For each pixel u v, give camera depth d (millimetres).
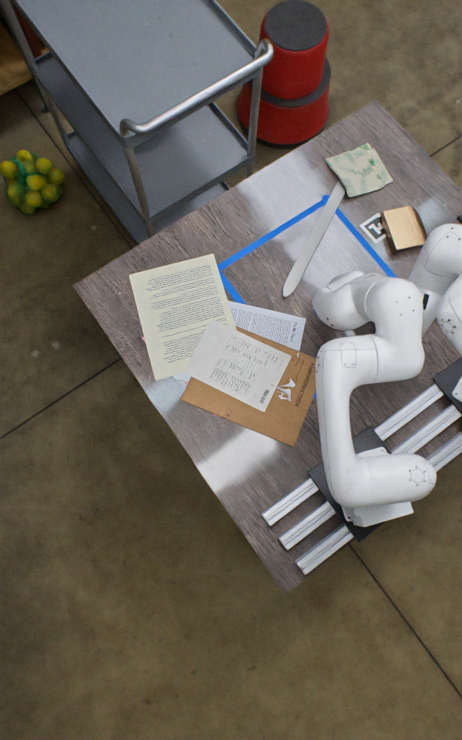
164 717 1633
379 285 759
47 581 1734
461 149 2213
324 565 1760
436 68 2324
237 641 1694
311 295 1163
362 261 1187
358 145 1271
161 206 1552
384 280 766
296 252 1191
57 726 1623
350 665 1680
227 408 1087
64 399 1900
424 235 1184
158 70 1255
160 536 1778
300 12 1864
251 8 2401
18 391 1906
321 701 1651
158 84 1244
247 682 1662
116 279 1167
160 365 1114
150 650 1683
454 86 2299
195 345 1124
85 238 2076
